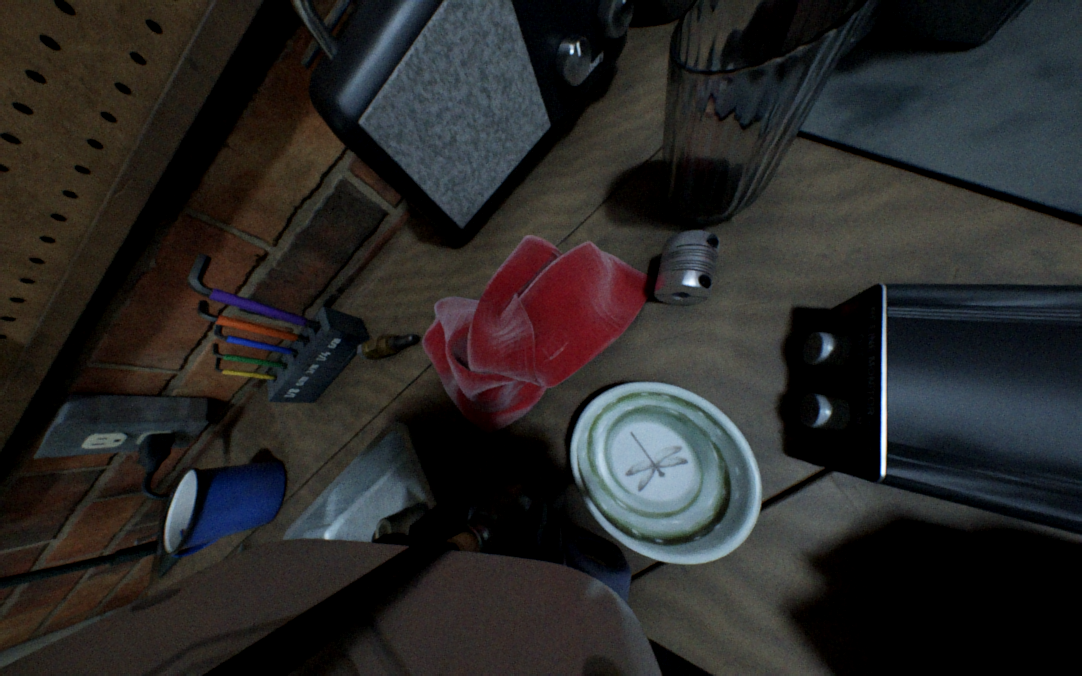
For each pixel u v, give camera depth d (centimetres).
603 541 15.8
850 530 11.9
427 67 16.4
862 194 14.7
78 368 29.8
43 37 16.5
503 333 17.4
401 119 17.4
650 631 14.2
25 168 18.2
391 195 33.4
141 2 16.2
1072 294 8.7
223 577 5.2
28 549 44.5
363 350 29.1
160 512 50.6
